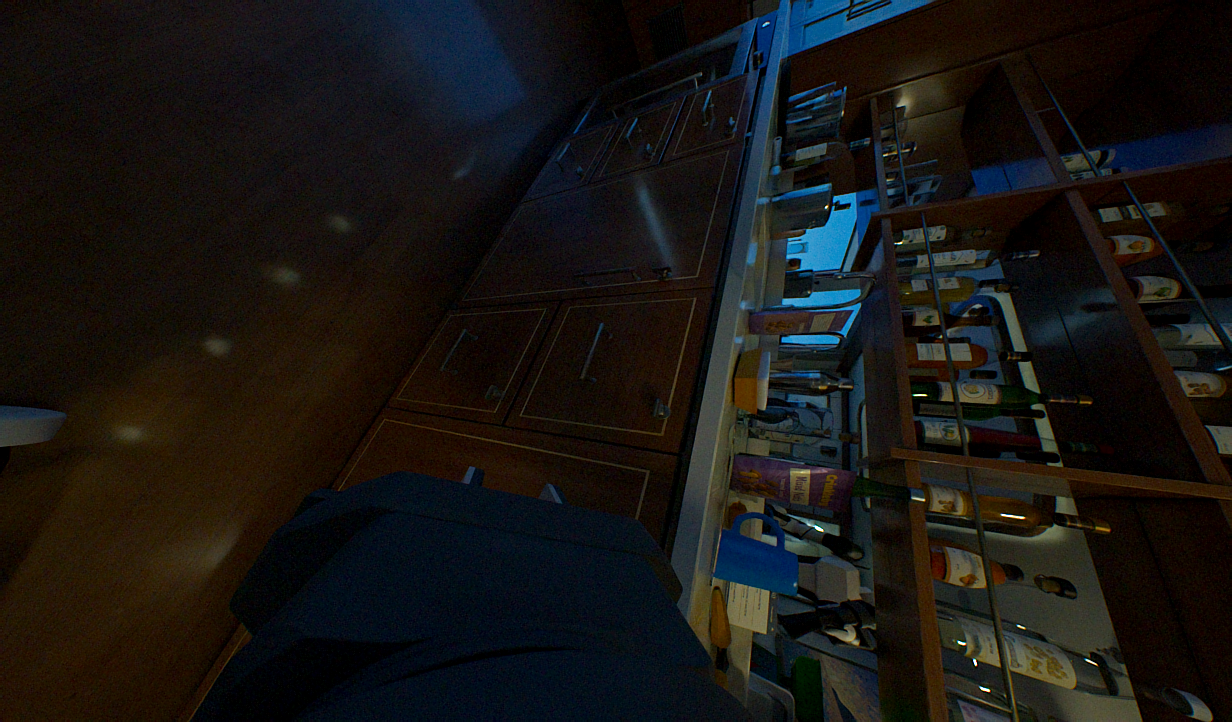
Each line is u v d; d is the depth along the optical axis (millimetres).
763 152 701
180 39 563
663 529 408
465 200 1081
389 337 904
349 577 57
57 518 500
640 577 87
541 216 1016
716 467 422
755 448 922
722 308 524
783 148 1110
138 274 545
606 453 491
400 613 53
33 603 488
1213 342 625
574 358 626
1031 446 651
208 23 588
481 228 1146
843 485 482
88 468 519
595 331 642
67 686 518
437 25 953
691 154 854
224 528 656
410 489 91
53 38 468
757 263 1037
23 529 477
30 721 493
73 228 493
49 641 502
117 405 538
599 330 580
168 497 591
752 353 548
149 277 555
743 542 487
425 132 947
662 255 683
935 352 797
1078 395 668
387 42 843
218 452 640
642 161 942
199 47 582
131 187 533
